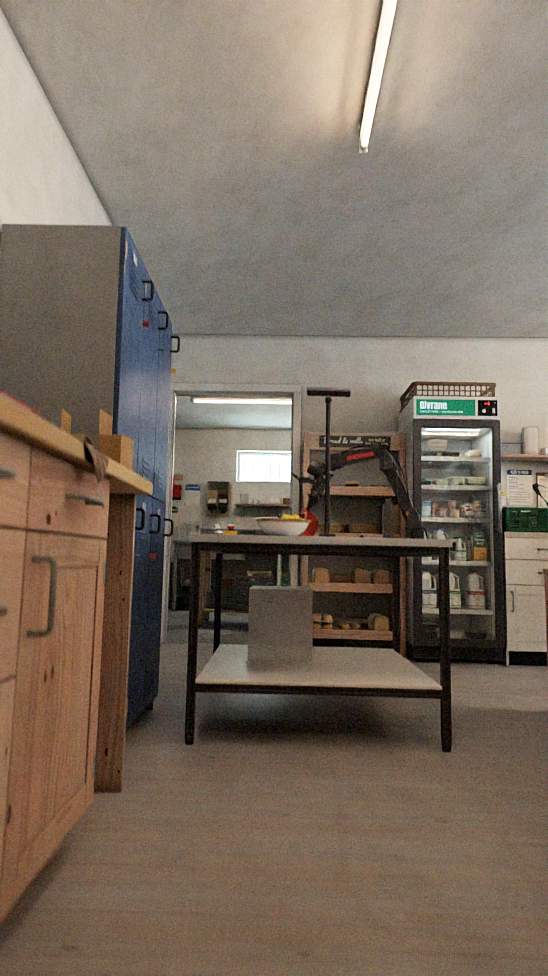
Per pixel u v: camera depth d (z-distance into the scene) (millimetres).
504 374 5224
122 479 1628
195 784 1937
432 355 5256
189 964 1091
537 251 3818
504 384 5215
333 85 2531
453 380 5229
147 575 2604
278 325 5074
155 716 2751
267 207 3393
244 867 1428
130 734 2467
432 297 4489
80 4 2202
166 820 1671
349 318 4899
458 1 2159
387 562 5080
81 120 2766
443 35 2293
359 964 1101
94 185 3236
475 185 3170
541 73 2461
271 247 3820
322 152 2936
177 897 1299
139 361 2397
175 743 2358
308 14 2215
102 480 1537
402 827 1661
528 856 1521
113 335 2137
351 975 1073
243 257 3953
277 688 2362
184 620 7018
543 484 5103
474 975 1083
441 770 2122
